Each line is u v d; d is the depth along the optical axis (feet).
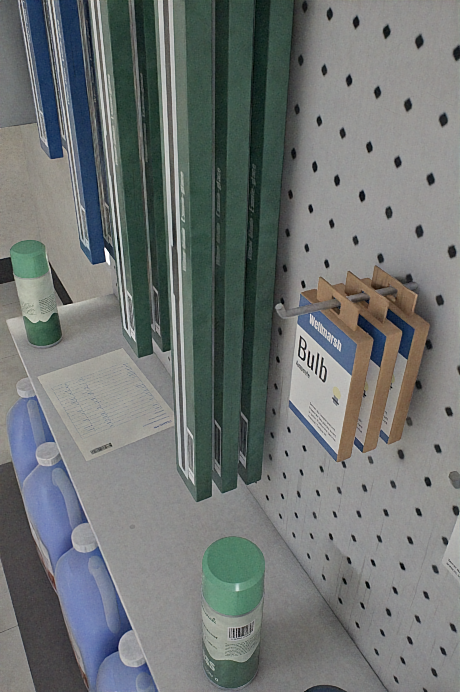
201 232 1.910
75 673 3.685
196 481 2.557
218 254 2.044
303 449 2.459
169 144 1.853
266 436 2.755
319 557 2.600
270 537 2.902
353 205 1.765
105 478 3.169
